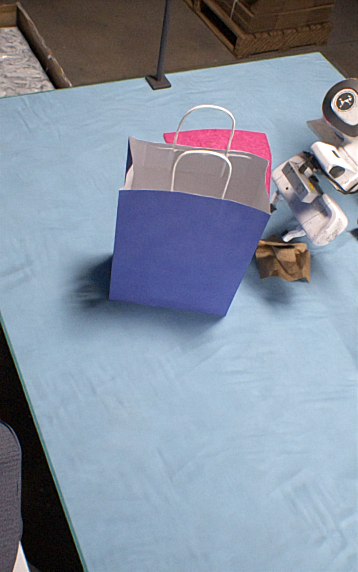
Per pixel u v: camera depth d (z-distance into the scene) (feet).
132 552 2.524
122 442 2.829
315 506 2.796
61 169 3.974
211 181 2.968
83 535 2.533
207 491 2.750
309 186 2.942
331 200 3.020
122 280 3.151
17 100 4.365
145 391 3.024
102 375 3.039
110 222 3.741
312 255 3.874
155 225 2.725
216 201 2.569
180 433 2.911
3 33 6.380
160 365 3.138
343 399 3.205
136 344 3.195
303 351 3.363
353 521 2.782
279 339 3.388
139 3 11.444
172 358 3.179
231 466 2.849
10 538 2.372
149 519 2.623
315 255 3.879
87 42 10.217
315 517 2.762
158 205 2.602
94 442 2.804
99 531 2.554
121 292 3.268
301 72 5.361
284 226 4.005
